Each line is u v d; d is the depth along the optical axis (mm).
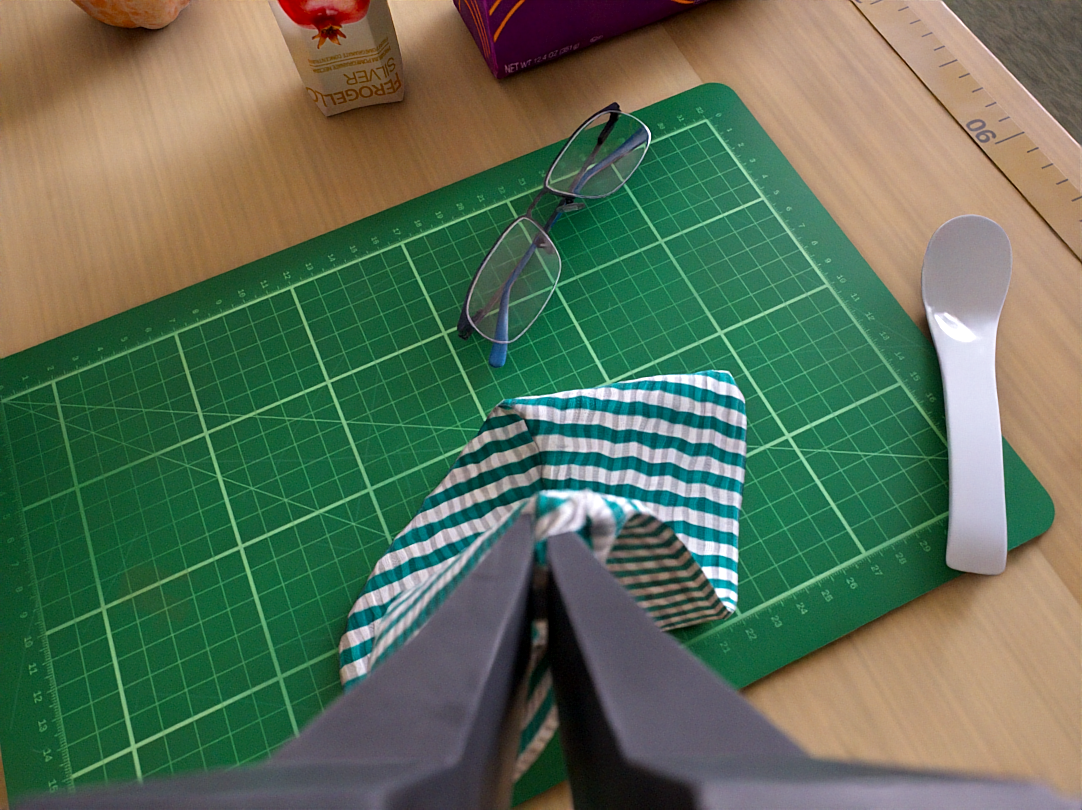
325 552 291
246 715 269
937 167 356
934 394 307
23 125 390
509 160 369
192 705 271
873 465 296
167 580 290
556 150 365
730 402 298
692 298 329
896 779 51
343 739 72
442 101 386
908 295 330
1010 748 258
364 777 56
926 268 322
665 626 238
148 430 315
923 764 257
